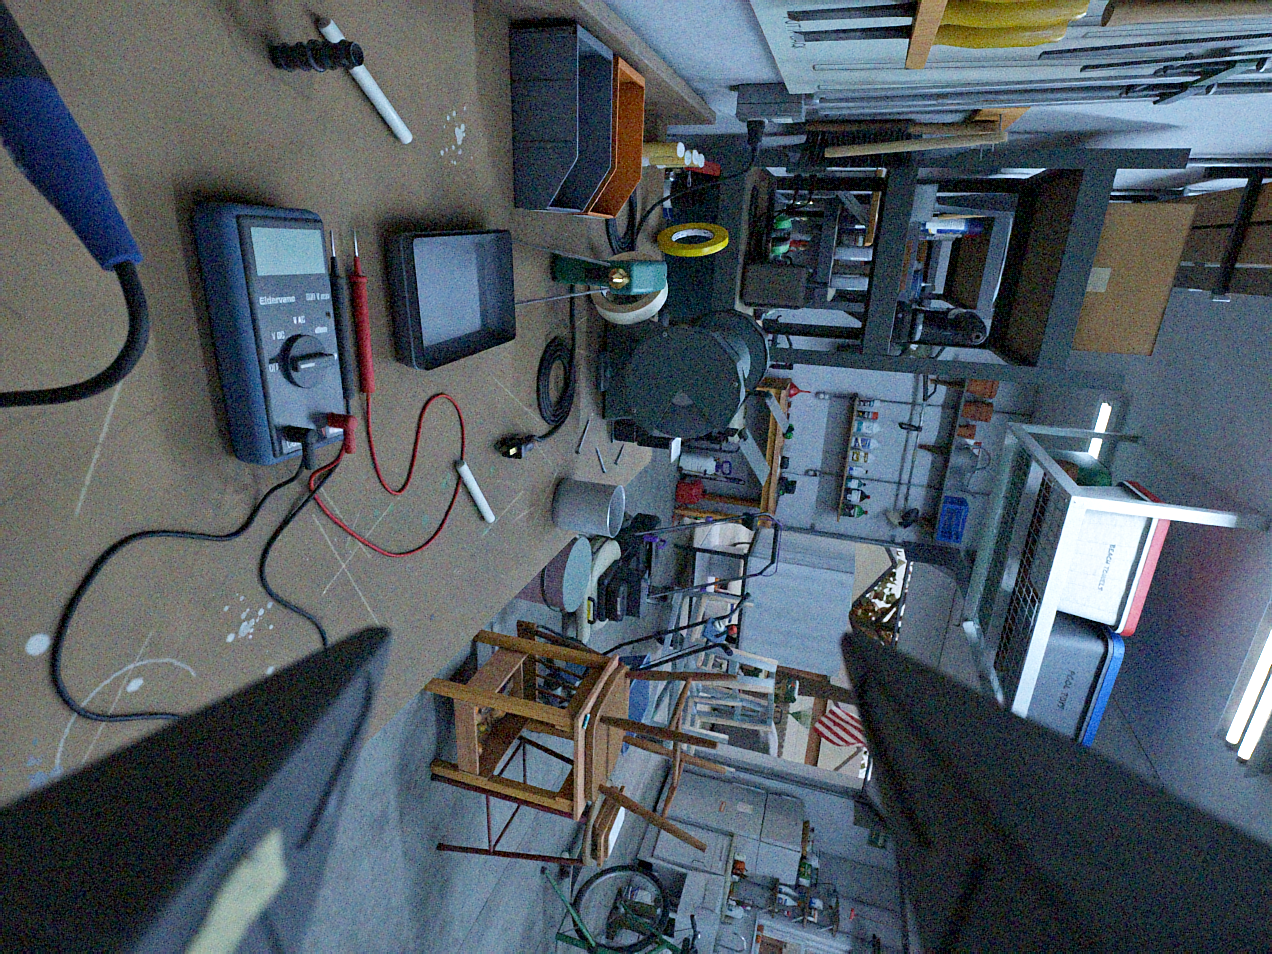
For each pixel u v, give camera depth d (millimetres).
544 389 853
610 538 4002
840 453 5847
